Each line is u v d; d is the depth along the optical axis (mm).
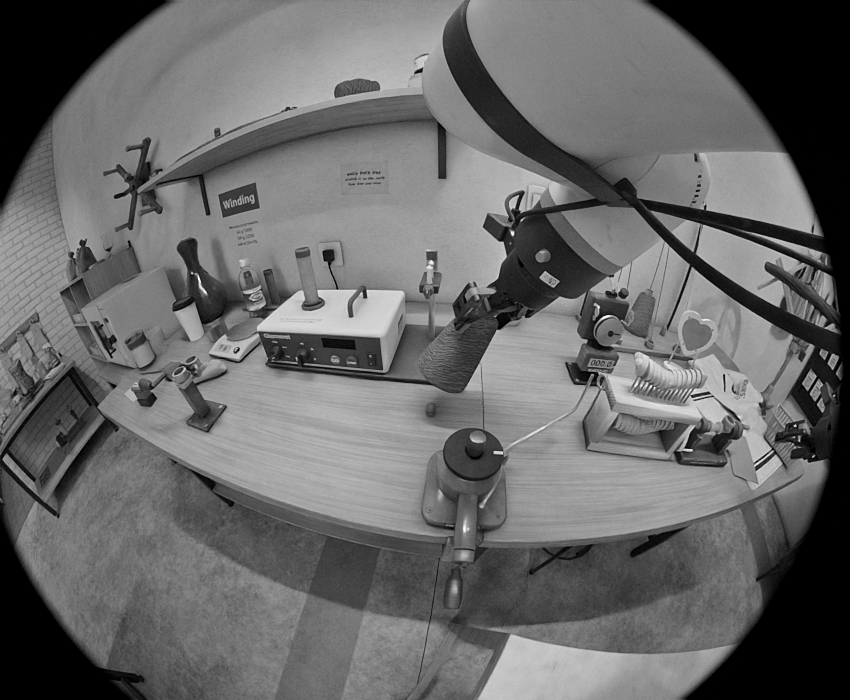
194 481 1181
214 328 712
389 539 860
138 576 639
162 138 557
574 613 652
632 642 445
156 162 625
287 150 627
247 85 468
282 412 506
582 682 134
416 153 604
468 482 308
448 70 72
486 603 767
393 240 780
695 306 639
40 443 760
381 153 616
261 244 845
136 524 870
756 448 278
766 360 593
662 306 690
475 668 549
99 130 426
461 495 311
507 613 719
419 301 896
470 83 68
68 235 874
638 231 134
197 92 453
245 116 544
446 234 740
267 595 771
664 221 117
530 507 336
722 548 560
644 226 128
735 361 683
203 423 464
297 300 659
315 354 568
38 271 685
